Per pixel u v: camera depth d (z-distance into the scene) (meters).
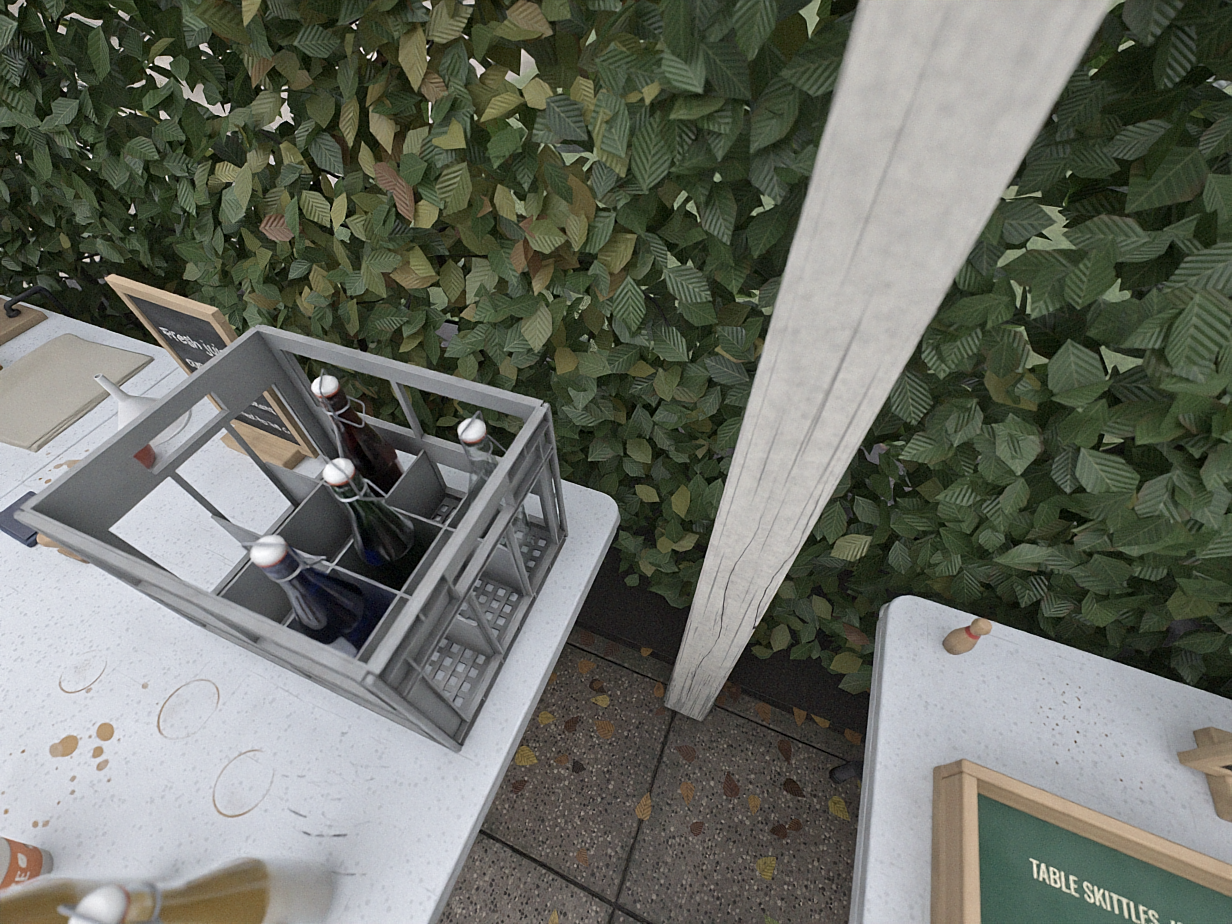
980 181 0.270
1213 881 0.460
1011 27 0.226
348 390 1.034
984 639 0.636
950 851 0.479
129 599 0.706
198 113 0.806
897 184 0.285
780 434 0.454
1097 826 0.471
